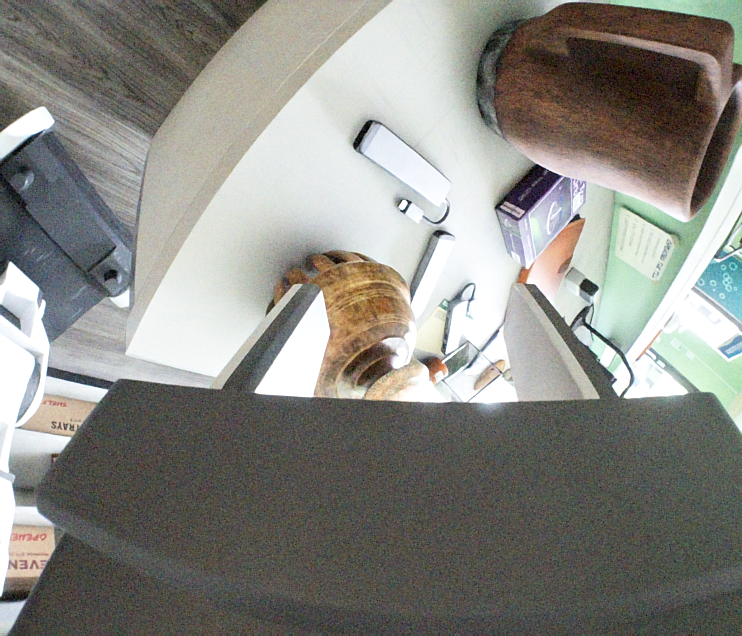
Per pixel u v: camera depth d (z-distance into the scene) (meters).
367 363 0.188
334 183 0.208
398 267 0.298
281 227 0.208
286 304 0.086
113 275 0.696
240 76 0.274
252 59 0.280
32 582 0.447
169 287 0.187
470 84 0.205
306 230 0.220
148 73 0.596
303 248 0.229
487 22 0.172
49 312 0.675
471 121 0.229
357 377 0.189
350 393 0.204
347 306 0.180
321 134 0.180
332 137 0.185
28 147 0.416
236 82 0.271
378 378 0.189
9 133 0.375
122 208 0.785
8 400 0.307
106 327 0.970
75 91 0.510
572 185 0.310
